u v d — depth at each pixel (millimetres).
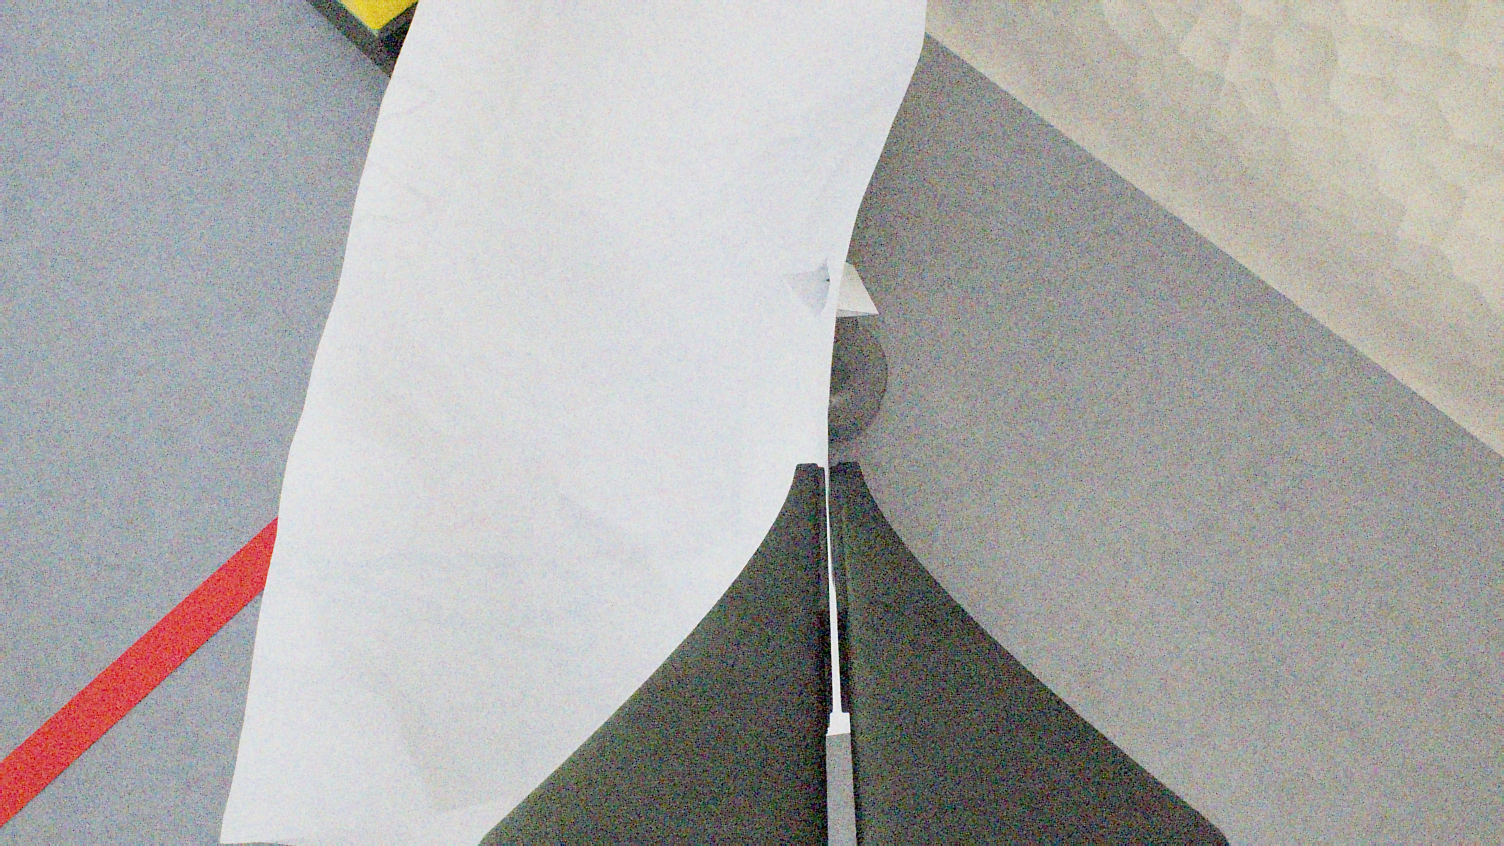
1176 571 194
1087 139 300
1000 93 235
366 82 239
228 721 187
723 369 197
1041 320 214
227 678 190
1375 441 203
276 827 156
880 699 79
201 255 223
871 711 77
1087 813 64
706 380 200
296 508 175
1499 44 185
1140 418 206
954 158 229
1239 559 195
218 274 221
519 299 200
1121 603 192
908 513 199
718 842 64
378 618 170
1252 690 186
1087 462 203
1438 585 193
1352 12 203
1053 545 197
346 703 164
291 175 230
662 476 199
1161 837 62
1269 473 201
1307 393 207
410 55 191
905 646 86
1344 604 192
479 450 189
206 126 236
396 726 166
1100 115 287
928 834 63
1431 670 187
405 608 172
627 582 193
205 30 246
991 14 290
